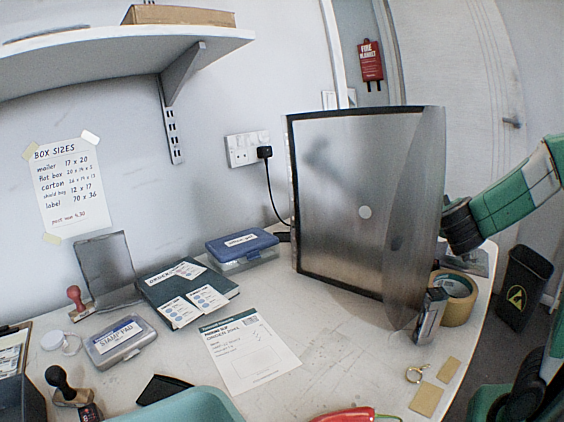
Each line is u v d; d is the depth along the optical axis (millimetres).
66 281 537
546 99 365
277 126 756
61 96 453
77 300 456
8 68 259
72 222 522
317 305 408
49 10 382
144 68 475
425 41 962
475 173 984
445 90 992
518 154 688
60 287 532
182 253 680
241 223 760
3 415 224
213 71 613
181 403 203
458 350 227
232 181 714
